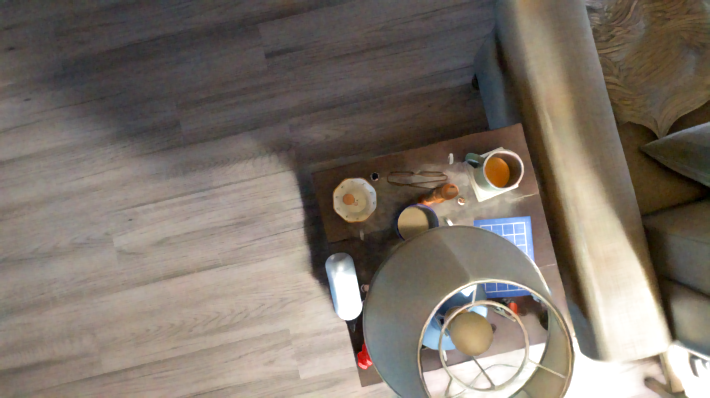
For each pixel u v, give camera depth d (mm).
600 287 1019
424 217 1018
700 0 1149
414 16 1680
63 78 1679
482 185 981
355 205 1021
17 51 1684
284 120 1669
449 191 708
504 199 1025
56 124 1674
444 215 1027
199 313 1646
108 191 1664
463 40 1676
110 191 1664
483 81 1470
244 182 1662
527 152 1029
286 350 1640
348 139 1666
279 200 1659
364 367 986
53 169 1668
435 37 1677
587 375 1631
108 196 1663
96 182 1665
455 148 1030
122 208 1661
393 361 594
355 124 1667
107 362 1642
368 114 1668
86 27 1686
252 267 1651
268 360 1639
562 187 1039
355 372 1636
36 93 1678
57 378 1641
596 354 1040
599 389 1629
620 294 1016
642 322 1014
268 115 1670
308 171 1662
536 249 1021
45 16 1688
